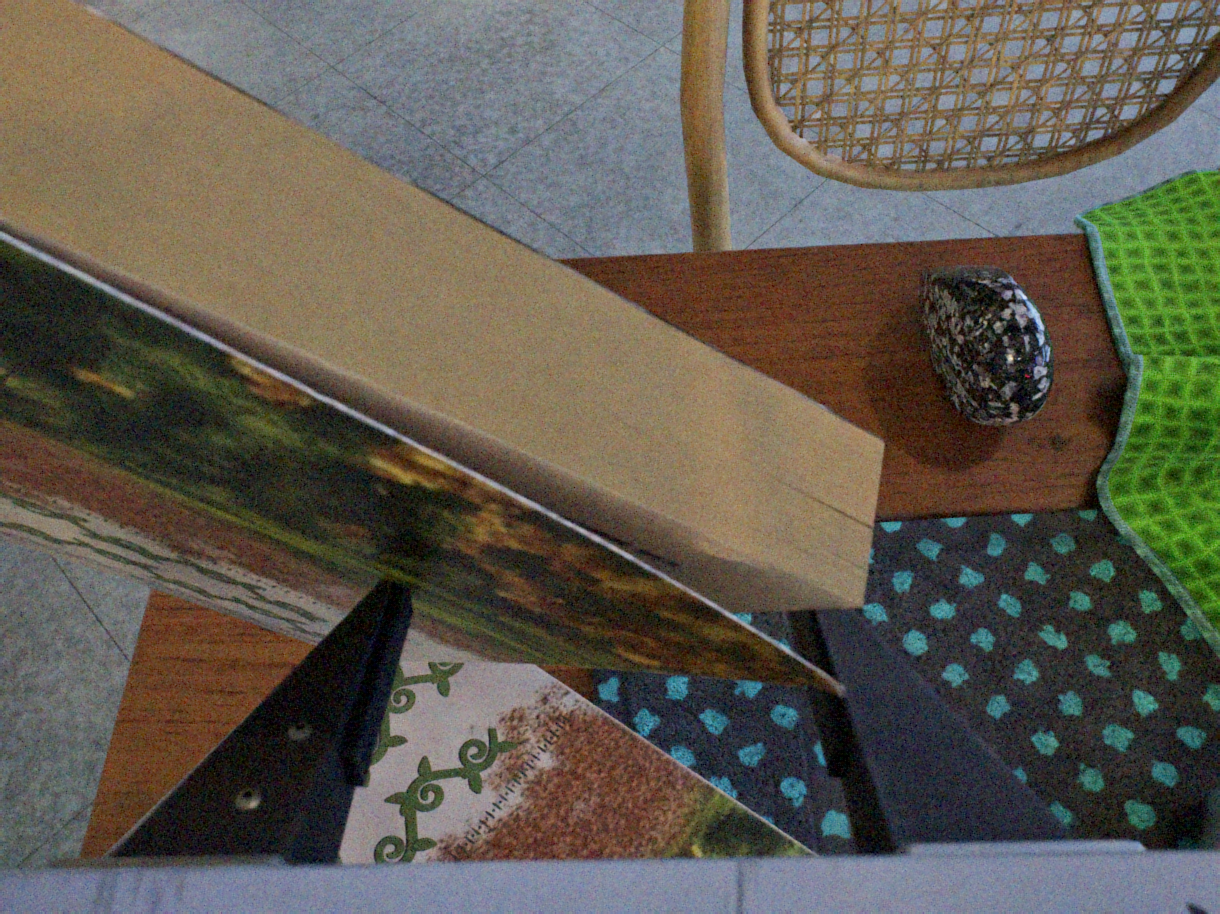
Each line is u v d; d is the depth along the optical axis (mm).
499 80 1645
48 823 1072
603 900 62
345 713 112
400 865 66
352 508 107
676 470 96
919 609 332
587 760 256
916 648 325
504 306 90
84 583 1221
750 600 117
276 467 101
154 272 74
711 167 637
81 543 188
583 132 1563
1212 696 310
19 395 105
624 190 1490
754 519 100
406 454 85
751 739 315
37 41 73
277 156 81
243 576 170
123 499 140
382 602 132
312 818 100
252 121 80
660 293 417
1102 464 358
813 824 300
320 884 64
